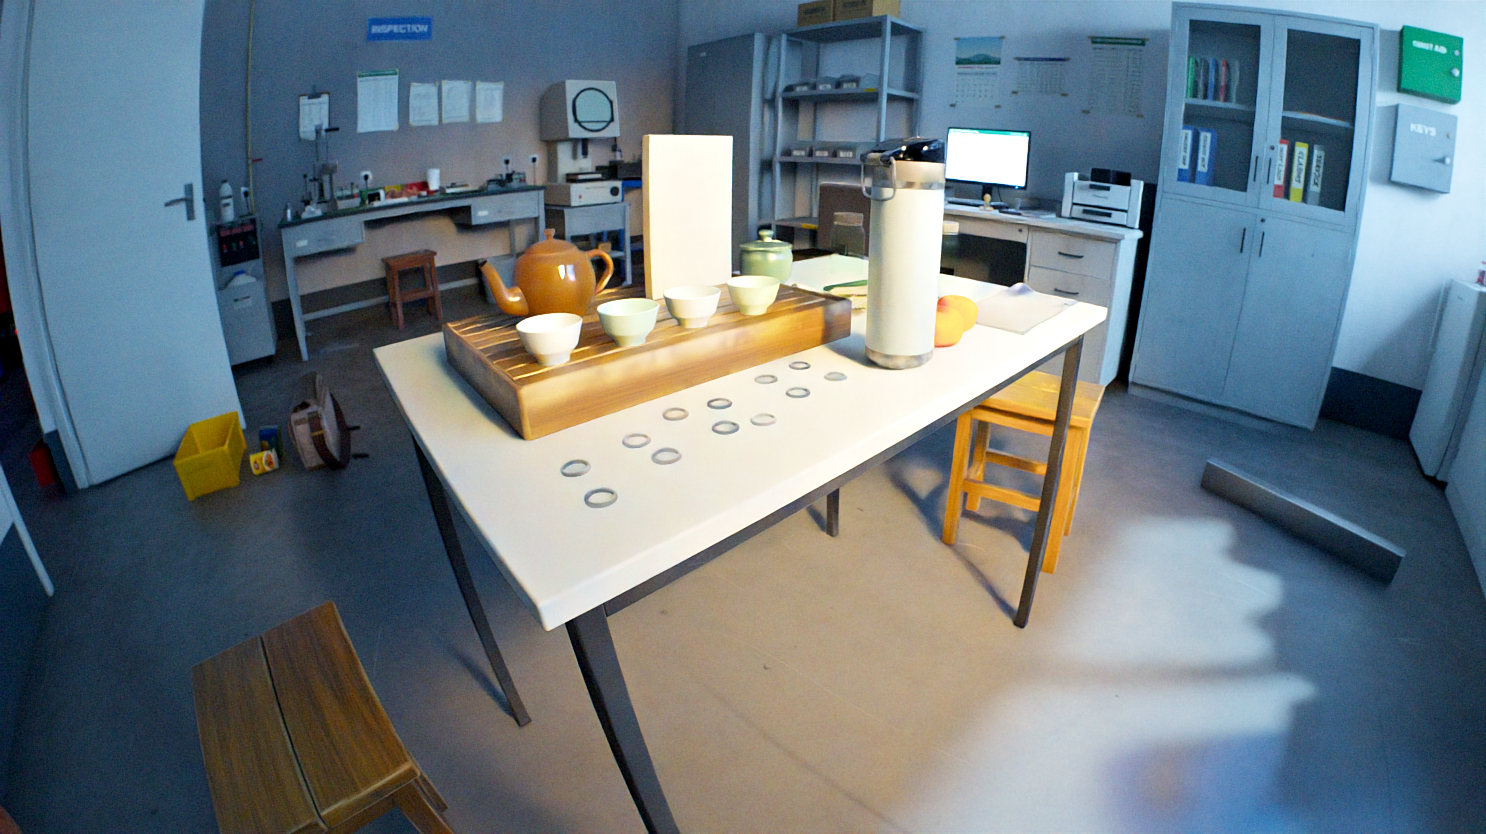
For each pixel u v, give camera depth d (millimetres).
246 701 348
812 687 1085
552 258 583
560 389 469
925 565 1489
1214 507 1779
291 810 272
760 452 477
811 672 1123
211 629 755
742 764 892
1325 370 2137
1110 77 2793
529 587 294
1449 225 1968
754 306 684
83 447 885
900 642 1224
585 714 933
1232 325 2350
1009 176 3053
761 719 995
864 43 3612
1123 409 2544
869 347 684
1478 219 1868
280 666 414
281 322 2650
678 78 4792
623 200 4370
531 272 572
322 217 2323
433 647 984
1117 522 1701
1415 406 2232
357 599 1039
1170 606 1335
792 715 1012
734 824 775
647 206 700
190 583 837
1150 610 1325
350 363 2427
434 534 1343
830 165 4018
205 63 1751
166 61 970
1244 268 2263
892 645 1214
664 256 738
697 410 544
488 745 807
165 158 1095
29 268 600
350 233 2509
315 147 2590
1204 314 2415
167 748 437
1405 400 2261
